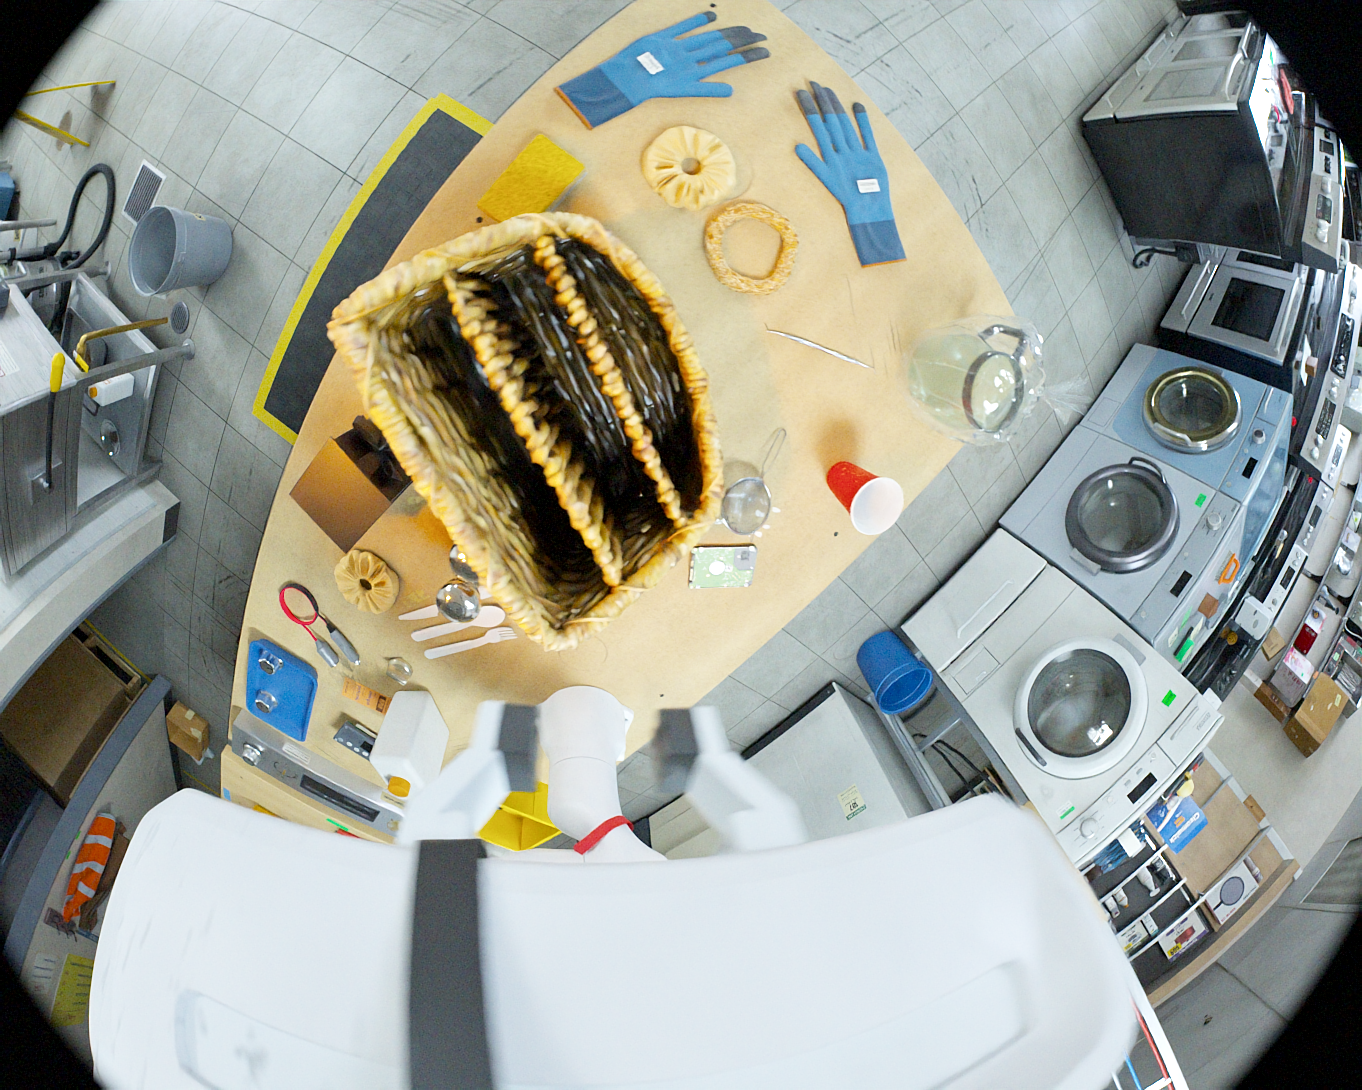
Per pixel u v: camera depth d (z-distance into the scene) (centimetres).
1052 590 142.3
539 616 37.6
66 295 55.2
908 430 61.5
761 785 9.2
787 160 42.2
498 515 40.4
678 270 48.0
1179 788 78.2
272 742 71.4
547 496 55.7
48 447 43.0
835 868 6.7
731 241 46.9
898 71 88.7
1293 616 134.4
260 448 121.8
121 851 90.9
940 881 6.3
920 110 96.3
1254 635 127.3
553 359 49.8
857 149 40.9
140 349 77.8
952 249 48.7
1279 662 124.5
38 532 48.0
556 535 53.6
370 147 85.1
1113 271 125.9
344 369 46.6
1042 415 158.5
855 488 54.5
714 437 46.0
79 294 55.6
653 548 46.6
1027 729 120.1
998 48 77.7
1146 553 107.6
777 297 50.8
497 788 9.4
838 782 173.2
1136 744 86.8
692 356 42.4
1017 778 116.3
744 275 49.1
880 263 48.2
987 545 179.1
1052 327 138.8
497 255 32.6
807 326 52.9
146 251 61.0
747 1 30.1
